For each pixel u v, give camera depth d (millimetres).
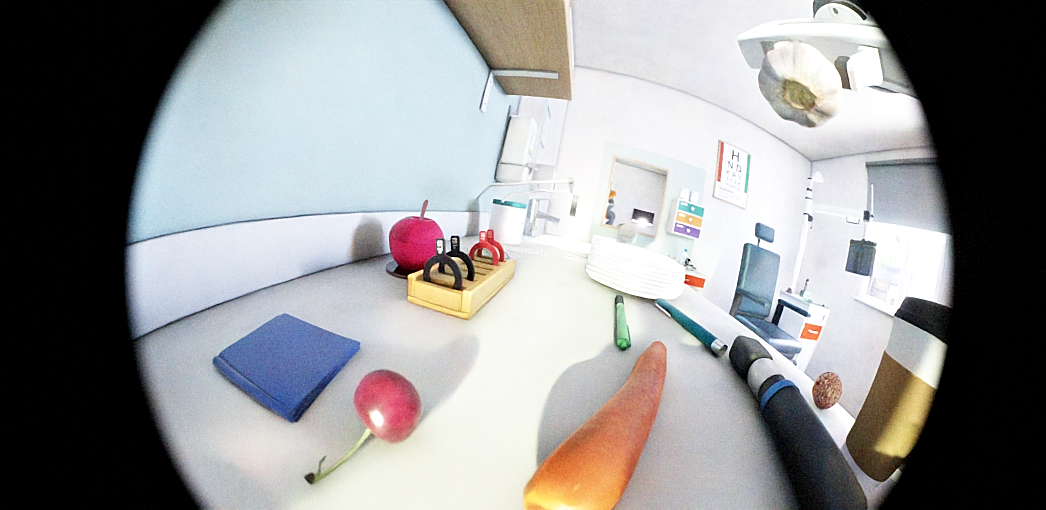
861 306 887
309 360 83
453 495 57
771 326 1318
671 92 1838
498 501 58
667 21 975
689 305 346
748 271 1479
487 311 209
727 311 2180
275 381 60
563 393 124
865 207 854
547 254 547
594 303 282
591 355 168
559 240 1265
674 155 1981
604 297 312
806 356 1226
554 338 185
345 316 141
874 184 670
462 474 66
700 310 328
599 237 2127
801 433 56
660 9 886
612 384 137
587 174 2151
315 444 51
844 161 1058
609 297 316
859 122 547
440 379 115
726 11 640
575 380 137
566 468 54
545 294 282
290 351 81
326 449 52
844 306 1115
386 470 57
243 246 99
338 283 185
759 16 518
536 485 50
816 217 1616
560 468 54
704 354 187
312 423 58
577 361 158
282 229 139
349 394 83
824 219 1483
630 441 67
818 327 1163
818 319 1154
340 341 107
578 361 158
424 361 125
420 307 187
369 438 66
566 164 2160
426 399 98
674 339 214
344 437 61
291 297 134
